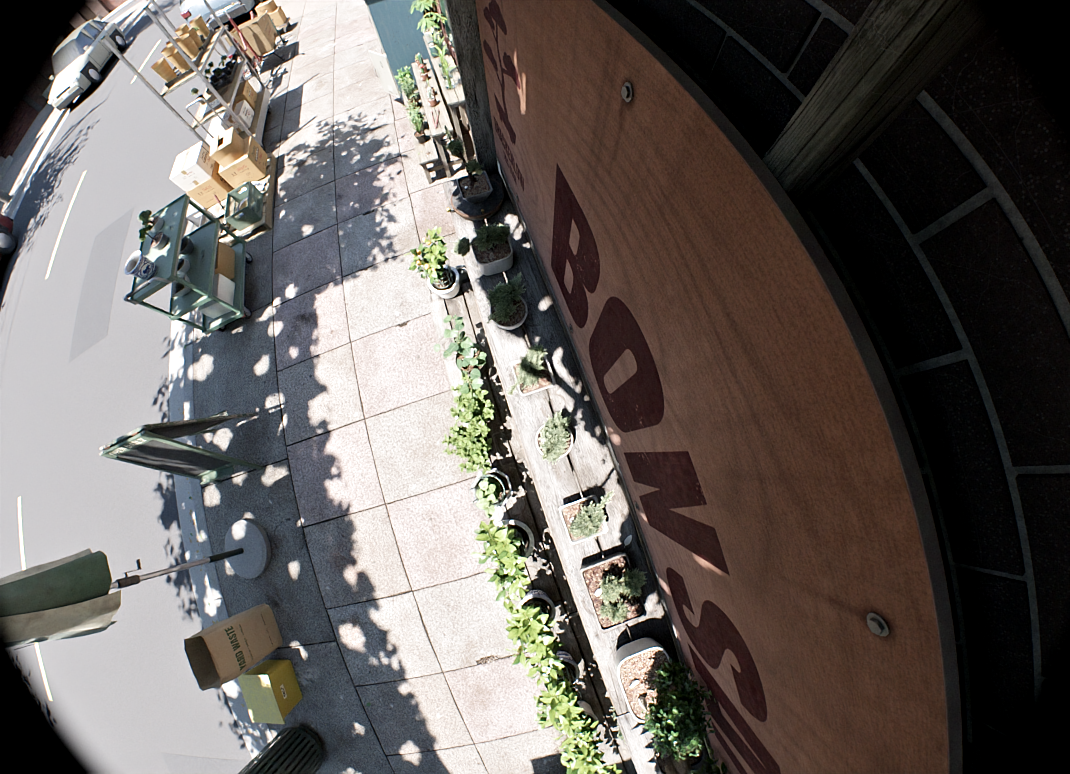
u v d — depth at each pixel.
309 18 3.891
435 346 1.808
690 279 0.331
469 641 1.924
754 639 0.385
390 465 2.191
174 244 1.664
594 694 1.664
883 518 0.168
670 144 0.271
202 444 2.210
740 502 0.360
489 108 1.050
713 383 0.354
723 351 0.317
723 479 0.388
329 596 1.974
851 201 0.228
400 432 2.242
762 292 0.237
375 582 2.008
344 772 1.631
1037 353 0.117
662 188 0.315
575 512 1.007
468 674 1.868
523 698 1.828
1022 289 0.118
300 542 2.057
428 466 2.190
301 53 3.530
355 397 2.298
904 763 0.133
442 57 1.826
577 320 0.896
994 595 0.153
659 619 0.978
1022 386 0.130
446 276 2.113
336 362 2.359
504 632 1.941
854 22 0.144
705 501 0.456
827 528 0.225
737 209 0.229
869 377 0.164
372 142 2.901
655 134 0.285
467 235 1.302
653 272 0.405
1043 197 0.089
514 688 1.846
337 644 1.896
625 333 0.578
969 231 0.142
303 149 2.931
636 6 0.354
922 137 0.146
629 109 0.304
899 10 0.075
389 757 1.687
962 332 0.171
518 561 1.420
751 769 0.457
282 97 3.234
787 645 0.304
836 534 0.215
